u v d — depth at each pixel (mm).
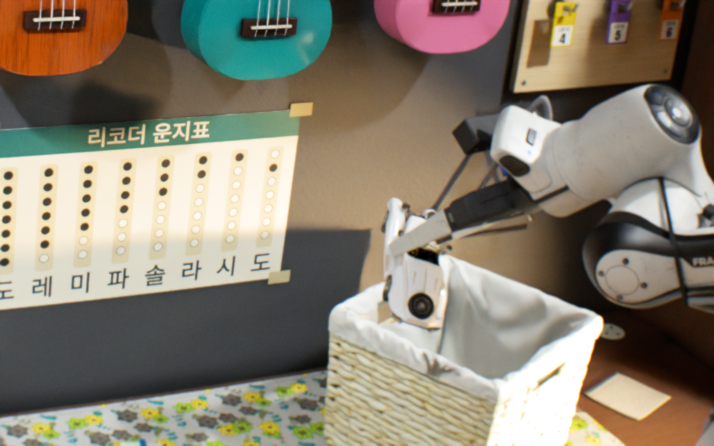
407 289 1466
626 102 1273
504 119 1363
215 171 1765
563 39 1874
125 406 1784
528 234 2023
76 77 1650
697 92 2005
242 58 1621
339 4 1762
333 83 1796
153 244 1763
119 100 1682
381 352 1616
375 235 1904
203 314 1832
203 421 1763
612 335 2049
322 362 1942
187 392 1832
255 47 1624
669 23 1949
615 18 1902
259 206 1809
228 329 1856
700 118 2000
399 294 1469
